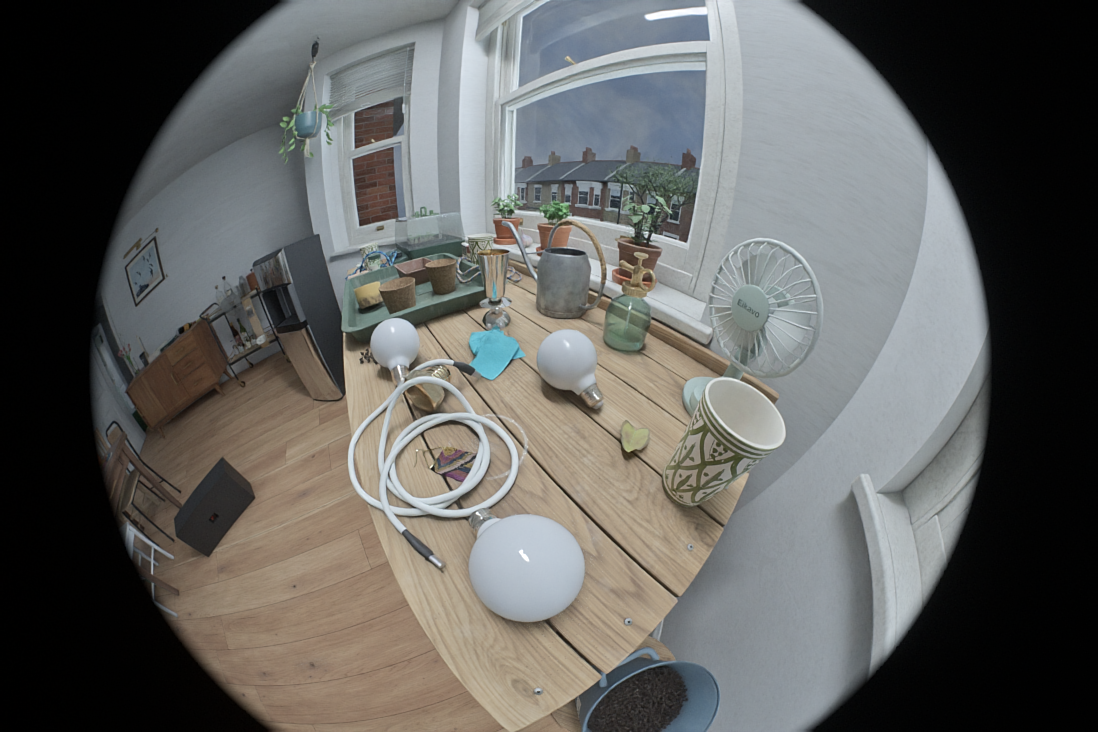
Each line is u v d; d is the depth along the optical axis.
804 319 0.162
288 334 0.982
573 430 0.288
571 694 0.077
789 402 0.302
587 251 0.715
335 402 1.334
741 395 0.183
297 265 0.867
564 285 0.459
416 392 0.303
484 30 0.363
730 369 0.271
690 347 0.411
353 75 0.488
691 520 0.194
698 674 0.139
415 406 0.305
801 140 0.118
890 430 0.099
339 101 0.586
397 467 0.232
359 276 0.665
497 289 0.426
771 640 0.123
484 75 0.597
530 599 0.100
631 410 0.314
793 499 0.273
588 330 0.474
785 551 0.230
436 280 0.564
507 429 0.294
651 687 0.162
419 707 0.233
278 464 0.890
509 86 0.631
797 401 0.288
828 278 0.189
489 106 0.701
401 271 0.633
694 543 0.174
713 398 0.193
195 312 0.813
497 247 0.815
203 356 0.870
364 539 0.740
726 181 0.327
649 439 0.277
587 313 0.534
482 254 0.417
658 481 0.232
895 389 0.100
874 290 0.124
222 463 0.532
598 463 0.253
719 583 0.362
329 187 0.952
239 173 0.619
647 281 0.511
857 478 0.132
